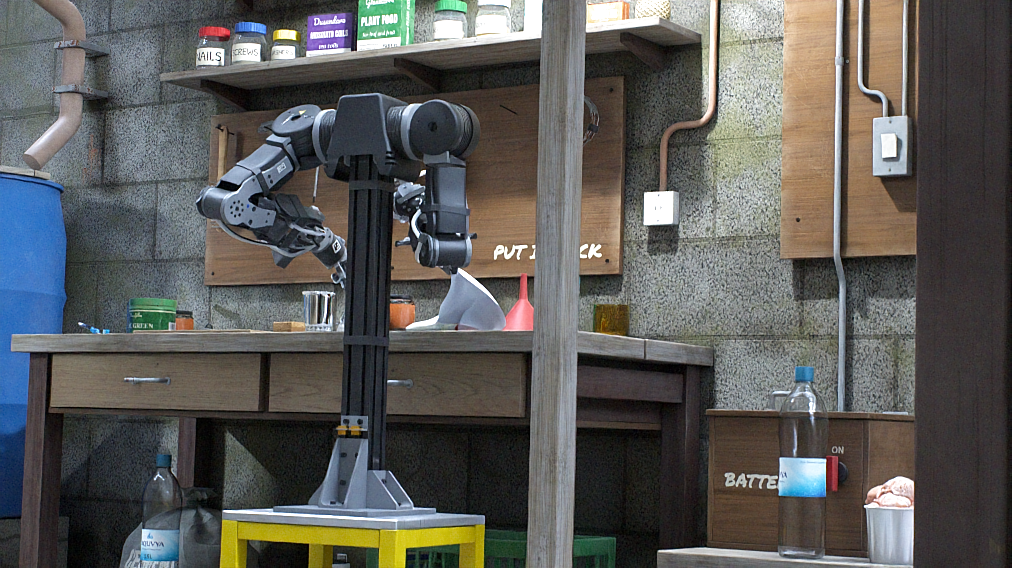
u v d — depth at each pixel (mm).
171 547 3976
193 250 4719
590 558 3802
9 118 5151
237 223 3330
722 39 3919
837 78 3708
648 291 3967
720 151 3899
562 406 3192
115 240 4878
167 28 4838
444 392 3536
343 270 3559
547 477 3183
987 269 829
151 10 4877
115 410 4046
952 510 828
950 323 836
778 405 3775
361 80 4459
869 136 3676
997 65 834
